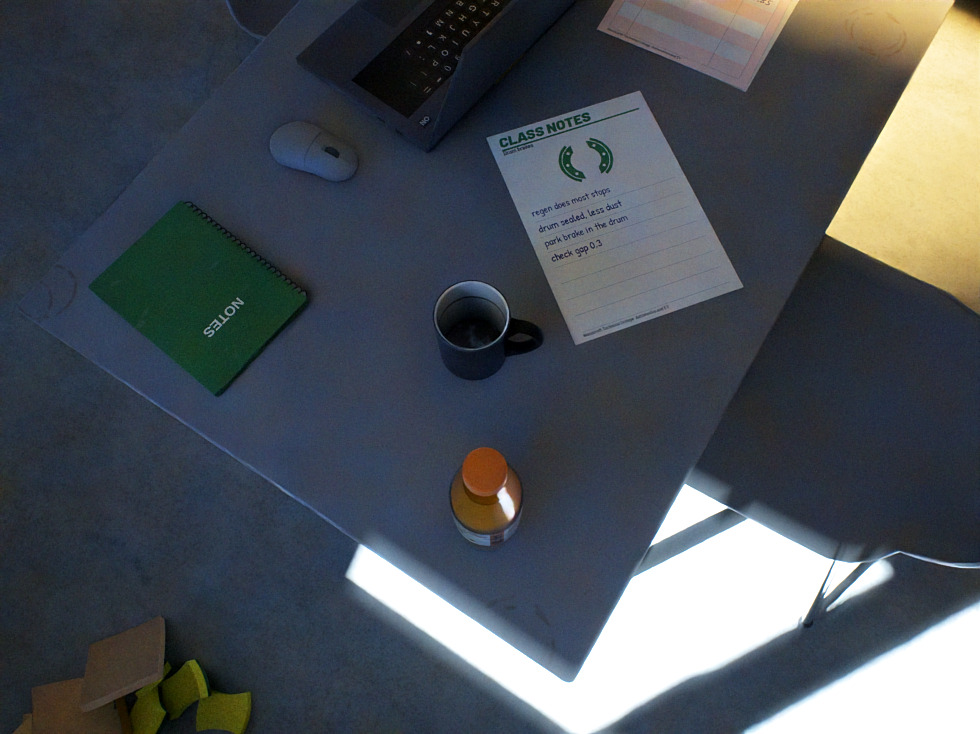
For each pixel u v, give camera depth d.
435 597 1.504
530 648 0.783
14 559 1.536
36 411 1.642
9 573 1.526
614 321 0.905
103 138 1.880
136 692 1.378
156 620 1.476
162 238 0.937
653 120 1.002
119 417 1.635
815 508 1.096
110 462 1.602
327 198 0.968
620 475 0.844
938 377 1.157
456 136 0.998
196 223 0.943
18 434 1.624
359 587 1.512
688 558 1.525
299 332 0.905
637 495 0.836
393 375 0.886
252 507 1.567
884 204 1.798
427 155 0.989
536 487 0.840
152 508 1.568
